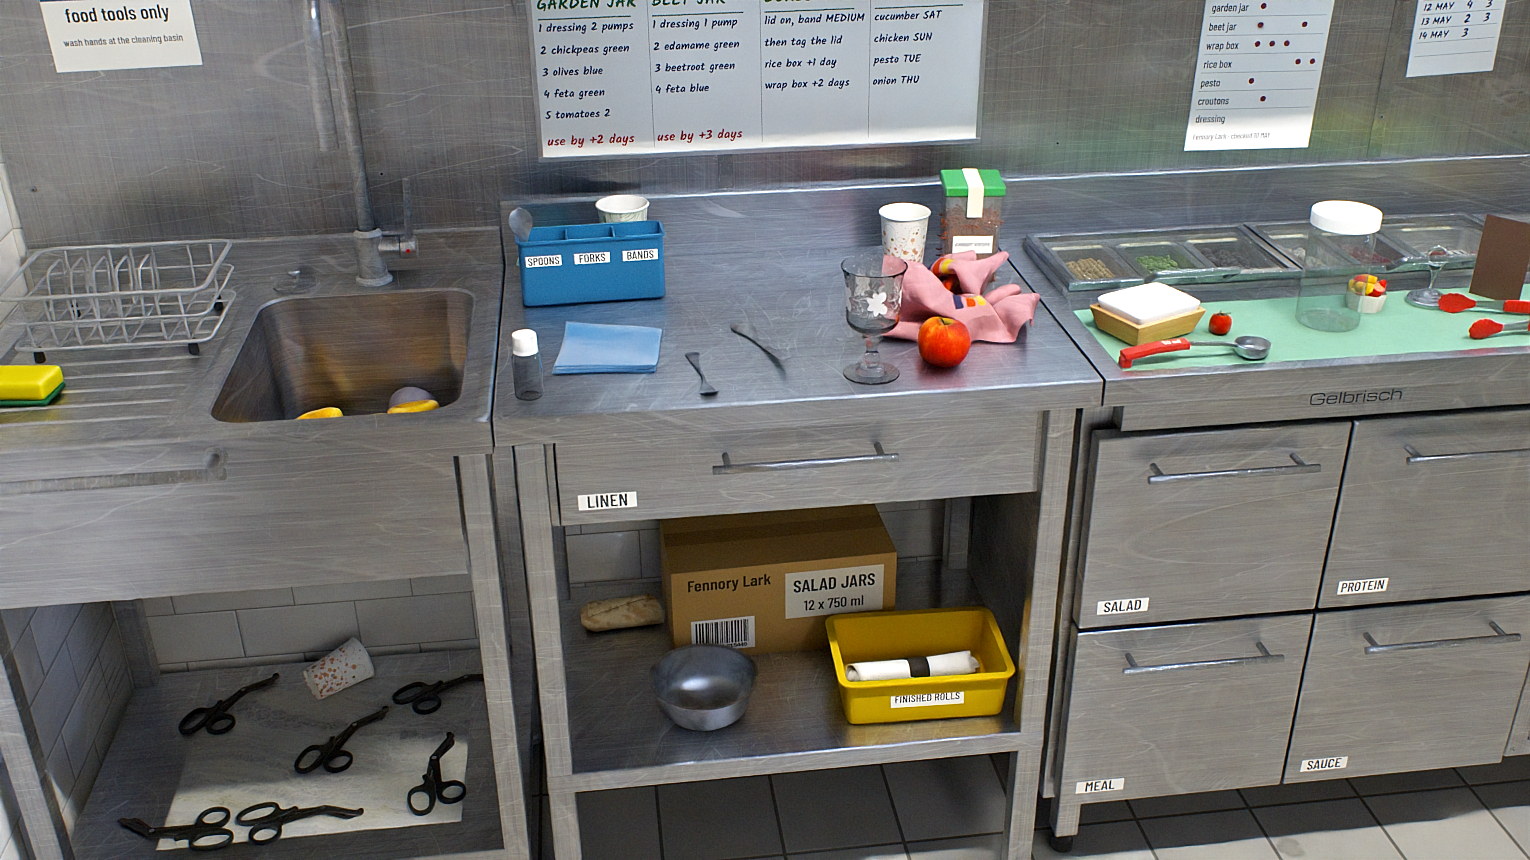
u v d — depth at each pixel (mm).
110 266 2060
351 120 2057
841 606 2295
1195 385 1864
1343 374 1886
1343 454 1980
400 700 2390
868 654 2283
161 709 2390
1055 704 2169
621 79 2131
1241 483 1980
